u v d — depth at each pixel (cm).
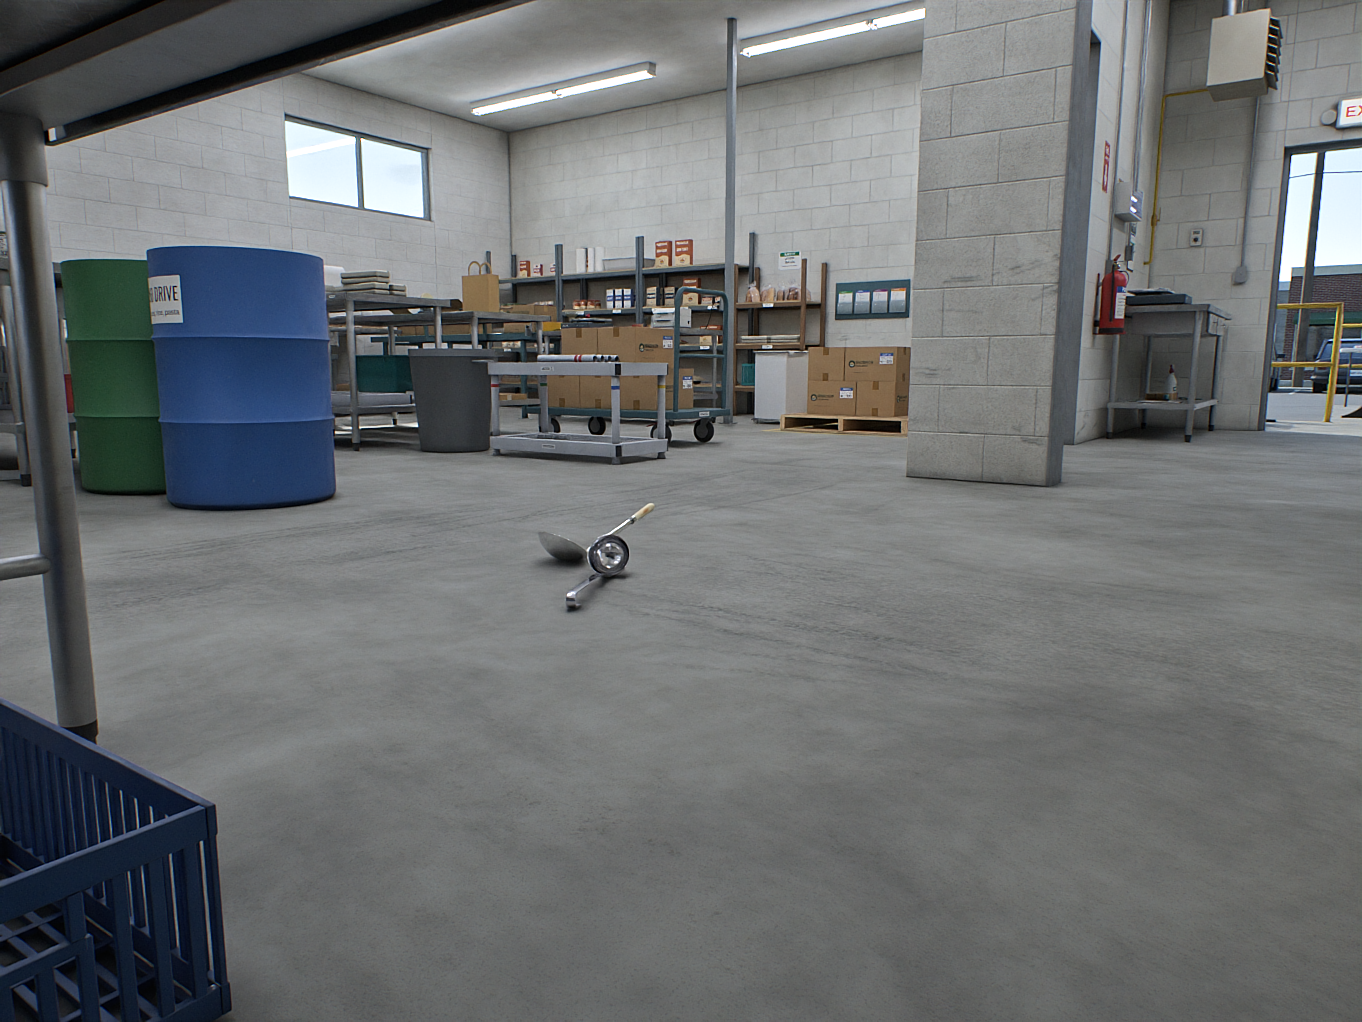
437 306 573.9
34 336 105.1
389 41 75.2
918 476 412.7
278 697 136.7
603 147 1054.8
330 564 228.8
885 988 72.8
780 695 138.0
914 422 410.6
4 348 489.0
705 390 962.0
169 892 72.1
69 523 109.5
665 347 597.6
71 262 339.1
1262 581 212.7
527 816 100.6
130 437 345.9
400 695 137.6
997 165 377.1
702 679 145.0
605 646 162.0
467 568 224.6
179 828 64.7
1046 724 127.0
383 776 110.4
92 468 350.4
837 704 134.3
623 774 111.1
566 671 148.7
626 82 934.0
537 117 1065.5
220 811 101.6
